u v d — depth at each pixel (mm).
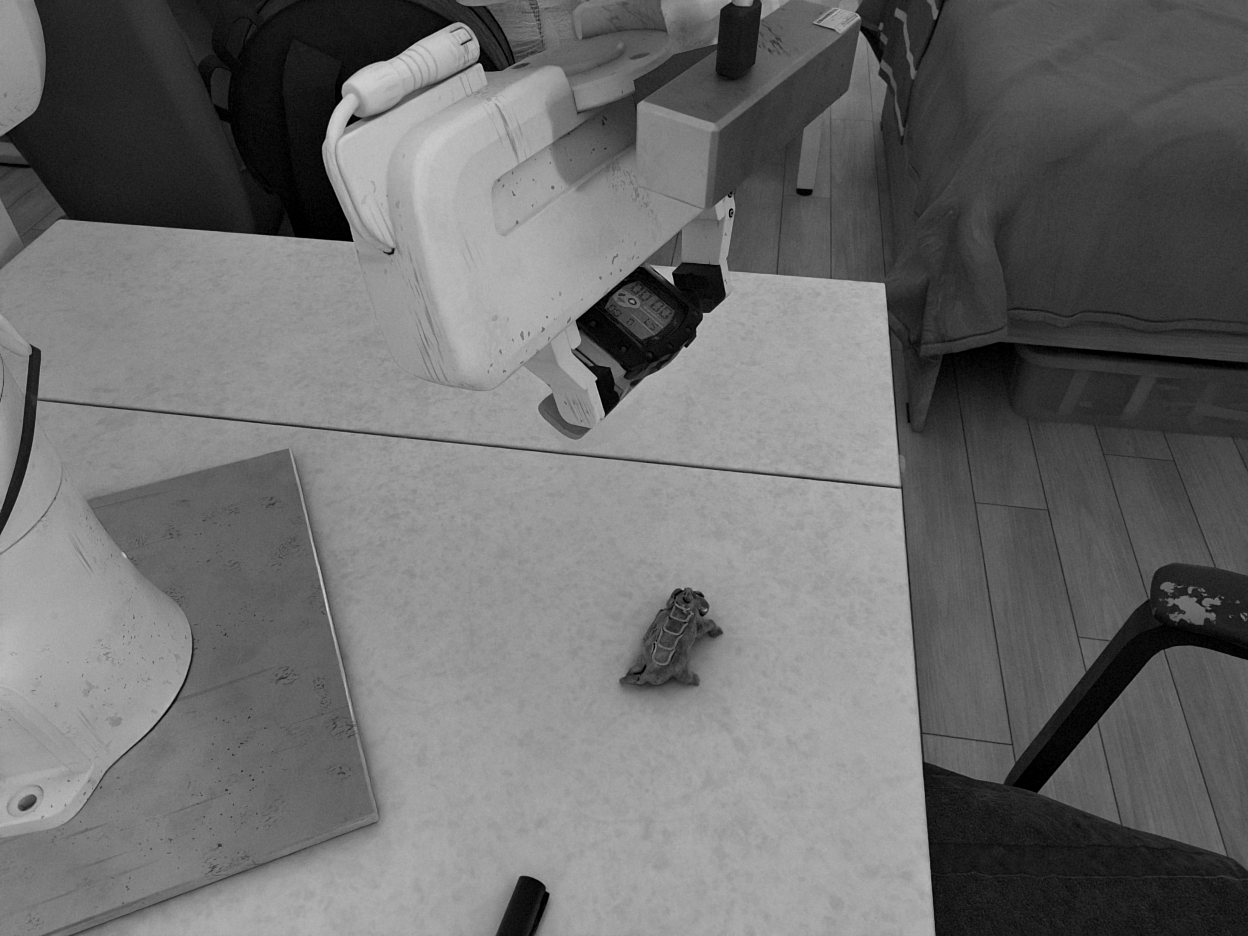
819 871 462
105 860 459
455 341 265
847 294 826
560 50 313
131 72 955
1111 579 1545
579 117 286
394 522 633
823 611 576
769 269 2232
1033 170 1427
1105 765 1306
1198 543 1600
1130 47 1591
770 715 525
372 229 251
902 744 511
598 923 445
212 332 791
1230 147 1380
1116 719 1358
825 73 284
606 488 654
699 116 242
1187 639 630
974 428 1817
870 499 645
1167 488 1695
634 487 655
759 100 253
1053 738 735
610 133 303
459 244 257
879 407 715
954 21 1814
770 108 261
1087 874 698
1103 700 690
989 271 1456
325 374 749
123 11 909
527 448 687
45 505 433
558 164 286
